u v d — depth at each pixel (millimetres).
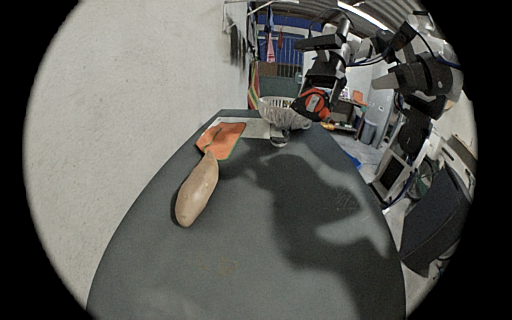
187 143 415
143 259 113
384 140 2575
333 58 228
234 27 745
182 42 288
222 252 153
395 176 313
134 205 194
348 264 113
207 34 416
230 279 118
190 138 445
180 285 98
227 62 762
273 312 76
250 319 68
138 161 226
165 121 312
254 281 117
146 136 247
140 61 172
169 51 250
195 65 405
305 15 1579
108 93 123
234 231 184
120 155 174
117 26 70
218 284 110
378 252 107
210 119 613
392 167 333
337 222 183
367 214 181
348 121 2657
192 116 460
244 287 109
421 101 141
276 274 124
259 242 168
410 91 85
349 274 98
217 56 583
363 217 178
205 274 120
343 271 106
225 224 193
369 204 200
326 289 91
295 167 319
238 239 172
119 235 129
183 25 254
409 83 78
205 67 486
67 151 55
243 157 353
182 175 286
